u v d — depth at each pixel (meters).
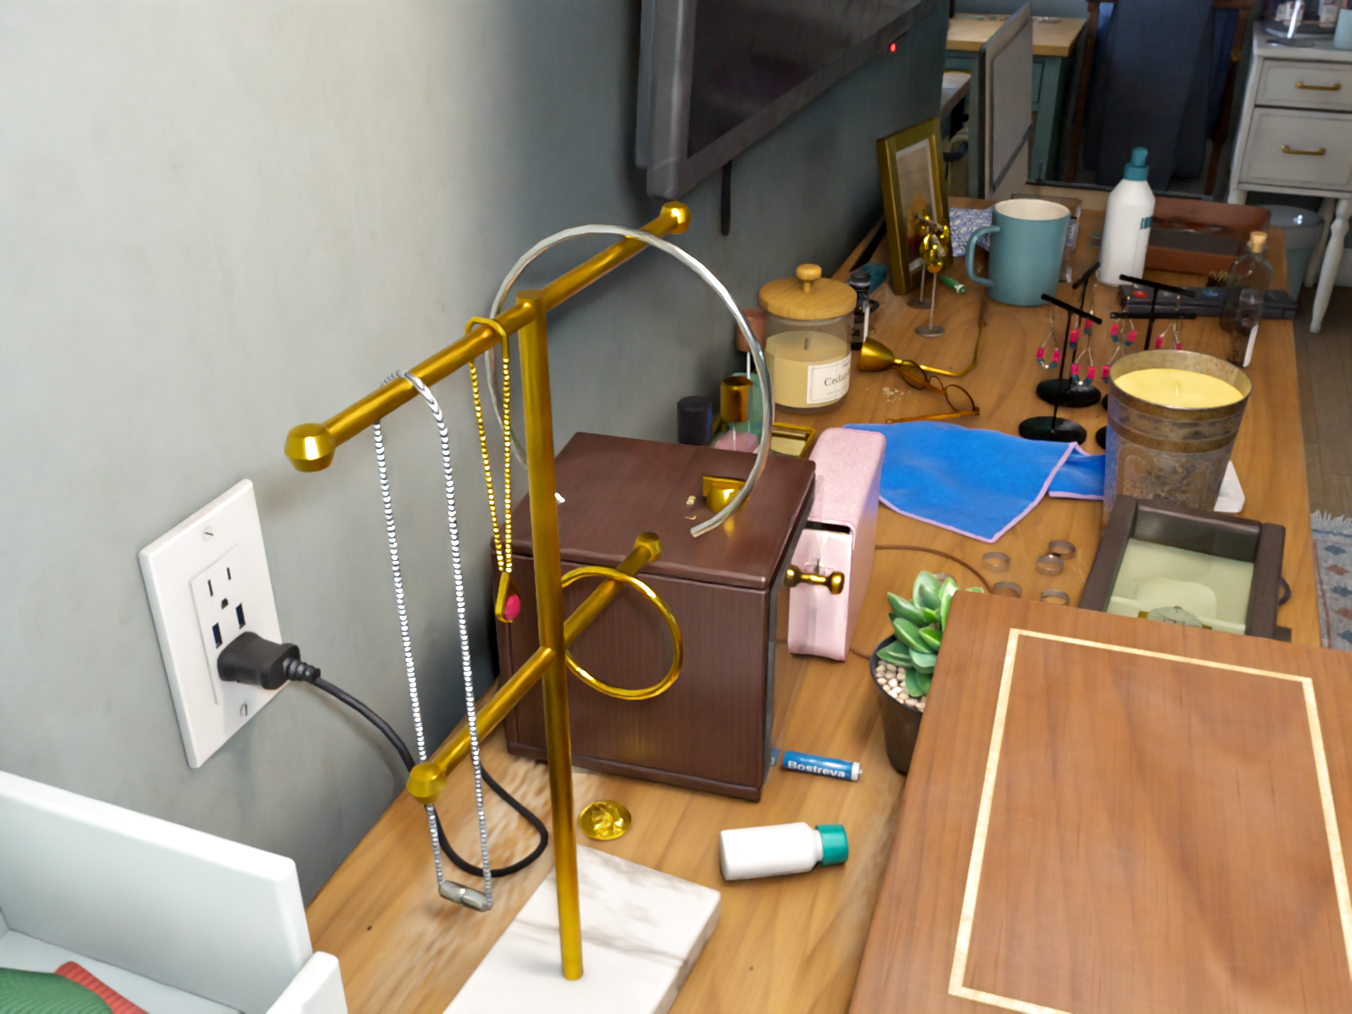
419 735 0.445
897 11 0.942
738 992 0.604
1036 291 1.388
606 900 0.628
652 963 0.594
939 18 1.984
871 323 1.357
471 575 0.823
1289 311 1.354
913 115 1.921
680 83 0.563
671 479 0.732
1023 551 0.951
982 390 1.205
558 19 0.806
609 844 0.689
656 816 0.708
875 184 1.755
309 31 0.582
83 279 0.483
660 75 0.563
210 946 0.437
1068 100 3.973
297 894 0.416
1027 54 2.106
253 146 0.560
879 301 1.415
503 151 0.769
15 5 0.435
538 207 0.824
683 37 0.553
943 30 2.032
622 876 0.642
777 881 0.665
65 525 0.496
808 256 1.483
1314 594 0.900
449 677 0.819
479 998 0.577
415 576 0.756
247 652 0.586
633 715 0.705
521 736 0.736
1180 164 3.739
